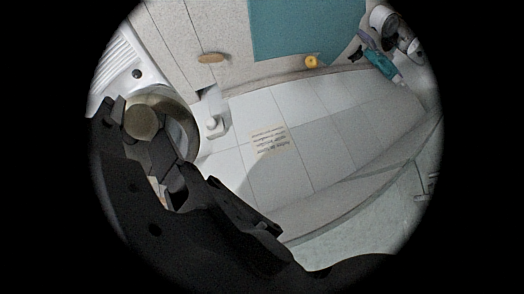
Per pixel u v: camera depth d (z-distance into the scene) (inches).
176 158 2.43
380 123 20.13
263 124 21.10
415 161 4.90
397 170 5.67
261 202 16.40
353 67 25.94
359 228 4.06
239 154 19.31
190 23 10.93
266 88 24.13
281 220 9.04
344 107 21.84
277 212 13.03
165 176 2.34
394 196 4.35
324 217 5.99
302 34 17.15
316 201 11.05
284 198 16.48
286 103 22.54
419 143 6.42
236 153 19.39
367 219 4.17
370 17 13.66
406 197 4.13
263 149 19.35
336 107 21.88
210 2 9.54
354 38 19.07
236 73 21.25
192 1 8.54
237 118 21.78
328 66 25.81
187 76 17.82
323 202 9.47
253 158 18.98
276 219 9.91
